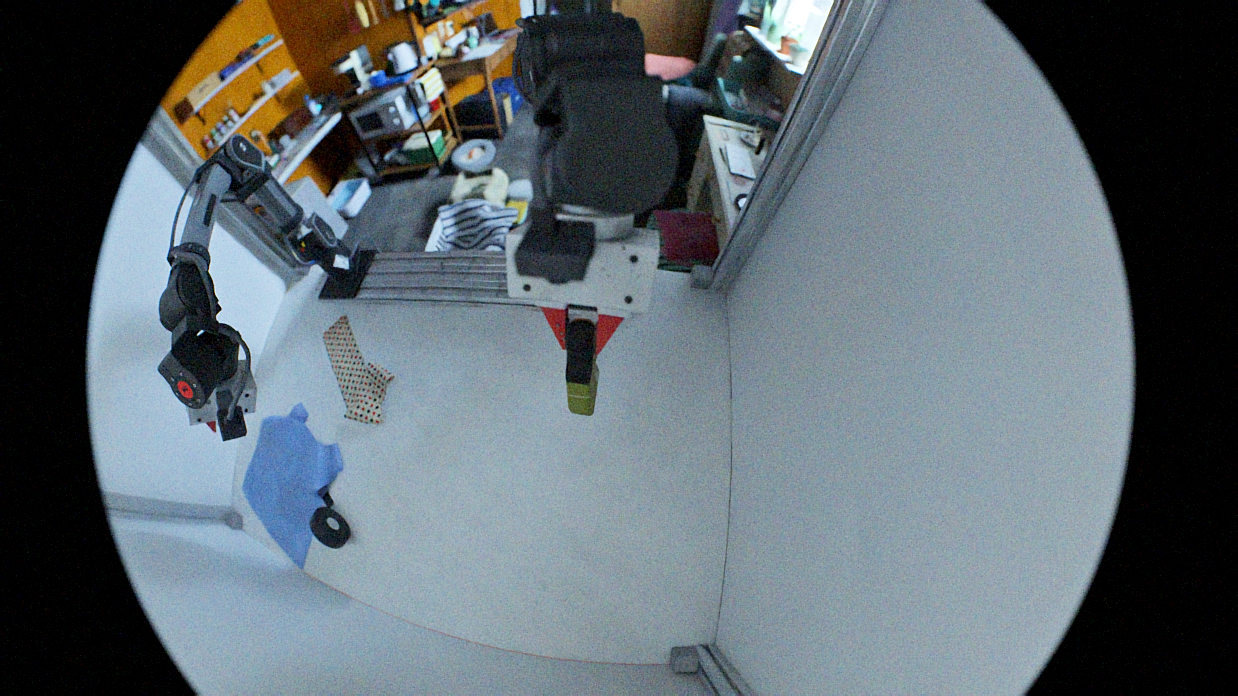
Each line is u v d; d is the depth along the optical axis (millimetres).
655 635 427
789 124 292
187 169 183
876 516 191
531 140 2041
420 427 527
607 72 126
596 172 134
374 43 1018
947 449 136
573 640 419
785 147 307
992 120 65
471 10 1397
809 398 324
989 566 77
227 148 169
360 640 289
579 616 435
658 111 120
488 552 464
